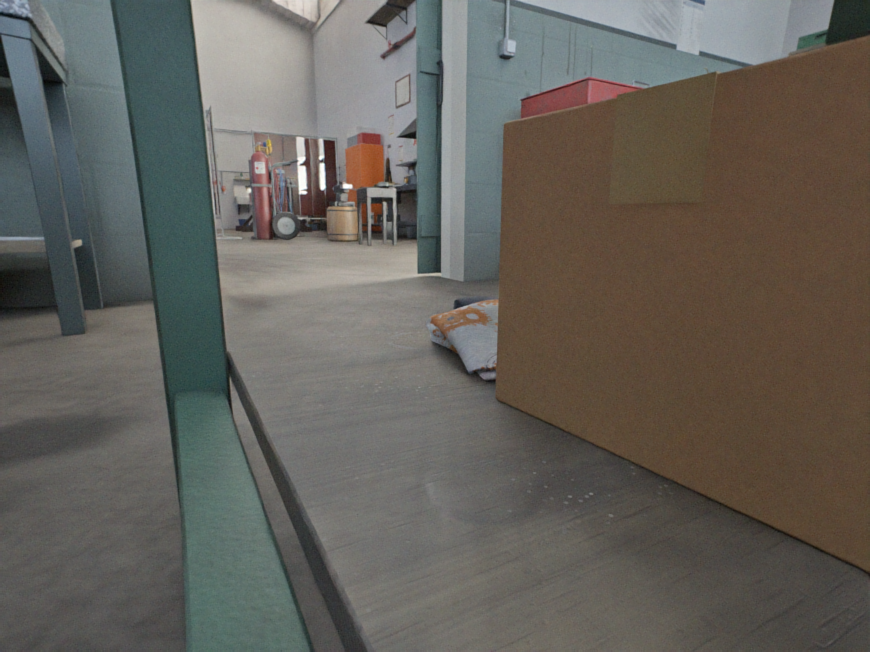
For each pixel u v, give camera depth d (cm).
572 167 26.6
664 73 305.6
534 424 30.6
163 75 37.1
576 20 266.4
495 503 22.0
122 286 190.0
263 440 29.7
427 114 266.9
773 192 18.9
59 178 130.8
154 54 36.6
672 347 23.1
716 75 20.0
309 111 1424.2
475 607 16.1
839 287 17.5
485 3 239.1
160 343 40.7
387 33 968.4
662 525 20.5
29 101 123.8
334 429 29.5
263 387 36.6
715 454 22.0
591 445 27.8
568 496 22.6
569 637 15.0
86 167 177.8
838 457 18.2
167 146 38.1
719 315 21.1
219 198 710.7
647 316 24.0
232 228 1387.4
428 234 279.7
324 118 1378.3
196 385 42.5
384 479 23.9
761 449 20.3
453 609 16.0
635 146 23.3
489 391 36.4
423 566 18.0
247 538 22.9
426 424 30.4
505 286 32.3
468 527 20.3
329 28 1262.8
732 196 20.1
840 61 16.8
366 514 21.1
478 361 39.6
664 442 24.0
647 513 21.4
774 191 18.8
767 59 350.9
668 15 297.7
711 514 21.4
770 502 20.3
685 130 21.3
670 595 16.7
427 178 274.5
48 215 129.6
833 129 17.2
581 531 20.1
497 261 272.8
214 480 27.9
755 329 20.0
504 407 33.3
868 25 79.3
